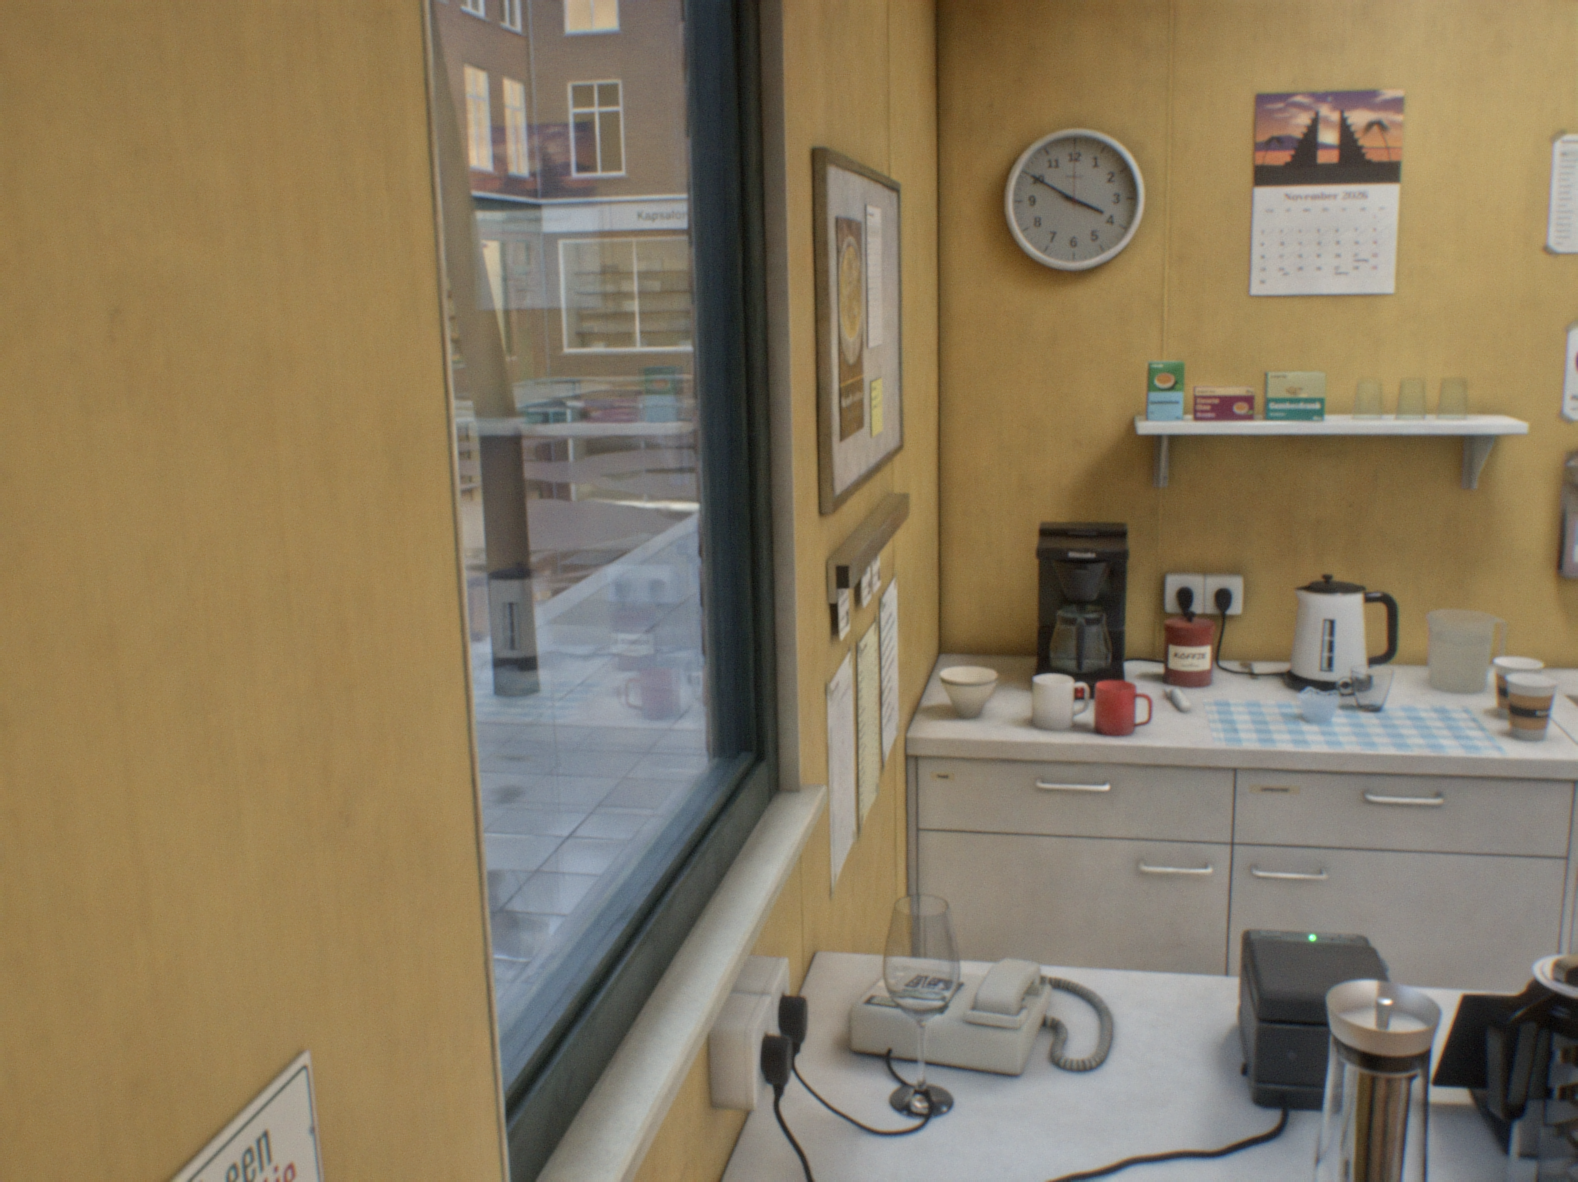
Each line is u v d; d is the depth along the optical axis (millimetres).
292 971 667
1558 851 2723
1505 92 3048
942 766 2919
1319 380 3088
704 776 1722
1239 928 2871
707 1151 1422
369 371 729
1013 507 3423
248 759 629
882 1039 1684
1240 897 2858
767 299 1723
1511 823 2730
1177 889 2879
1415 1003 1278
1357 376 3220
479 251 6313
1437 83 3070
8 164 480
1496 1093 1314
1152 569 3392
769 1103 1605
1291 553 3325
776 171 1691
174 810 578
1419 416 3170
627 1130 1107
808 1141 1531
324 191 682
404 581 772
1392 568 3289
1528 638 3263
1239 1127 1535
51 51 499
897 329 2583
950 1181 1457
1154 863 2877
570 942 1292
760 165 1679
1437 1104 1565
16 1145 491
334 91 689
